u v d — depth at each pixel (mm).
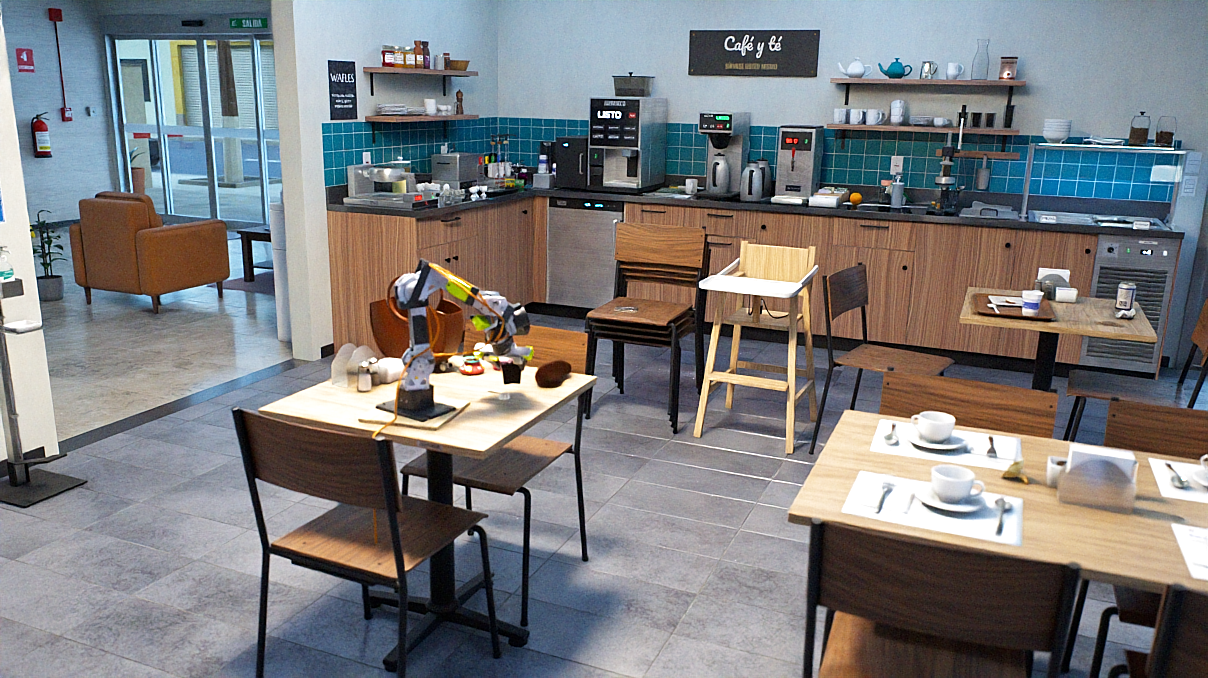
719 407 5036
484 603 3074
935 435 2377
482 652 2807
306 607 3032
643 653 2819
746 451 4426
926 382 2771
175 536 3482
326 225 5686
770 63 6496
